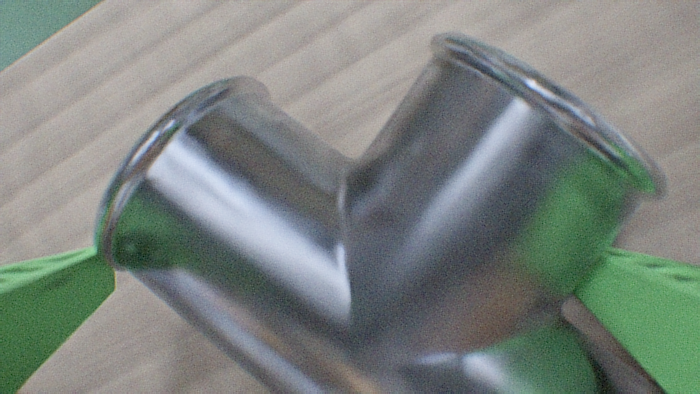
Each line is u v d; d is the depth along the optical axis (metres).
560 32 0.121
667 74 0.117
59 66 0.149
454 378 0.084
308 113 0.135
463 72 0.085
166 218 0.091
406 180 0.085
